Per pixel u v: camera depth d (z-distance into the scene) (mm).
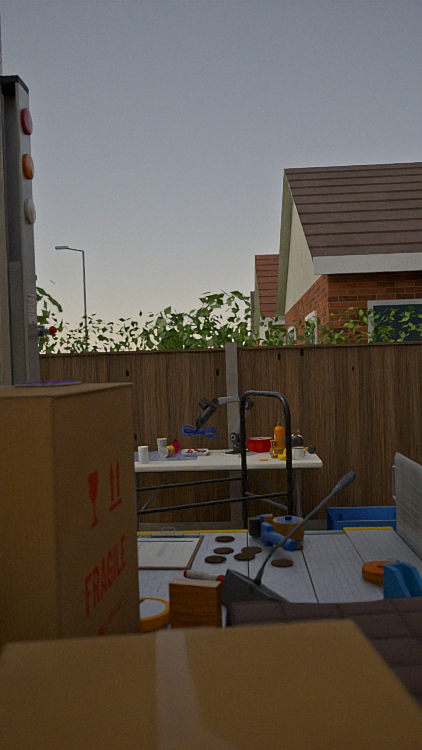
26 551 812
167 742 394
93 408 985
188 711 429
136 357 5053
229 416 4995
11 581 815
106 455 1050
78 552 892
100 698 451
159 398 5050
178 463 4319
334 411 4984
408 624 999
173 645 530
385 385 4964
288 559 1708
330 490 4998
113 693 457
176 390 5042
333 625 561
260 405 5013
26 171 2087
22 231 2071
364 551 1770
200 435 5040
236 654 510
